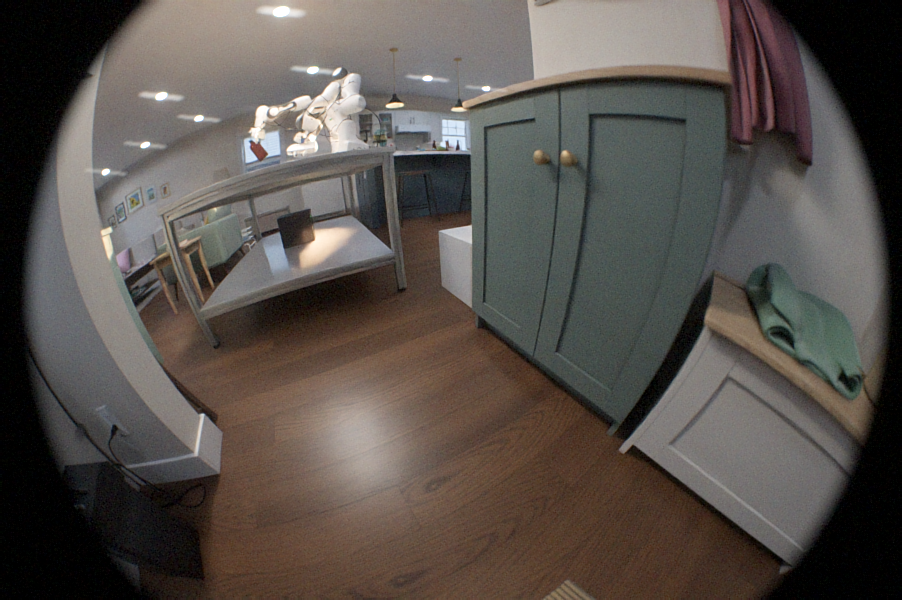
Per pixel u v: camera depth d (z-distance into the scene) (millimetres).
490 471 498
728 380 239
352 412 654
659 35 245
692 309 532
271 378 743
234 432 506
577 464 482
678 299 316
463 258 1095
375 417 644
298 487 416
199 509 235
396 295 1298
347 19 1192
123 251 1571
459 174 3355
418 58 2453
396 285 1405
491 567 286
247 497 341
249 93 1962
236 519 272
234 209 3357
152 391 248
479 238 792
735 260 372
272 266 1176
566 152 396
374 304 1220
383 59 2330
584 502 388
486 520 387
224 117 2271
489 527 372
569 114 374
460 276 1167
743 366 207
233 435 496
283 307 1216
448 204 3487
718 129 156
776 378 142
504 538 345
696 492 262
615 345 470
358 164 927
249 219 3248
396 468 506
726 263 401
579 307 538
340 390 727
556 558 282
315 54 1704
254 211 1873
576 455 505
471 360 857
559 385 727
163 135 1388
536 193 535
